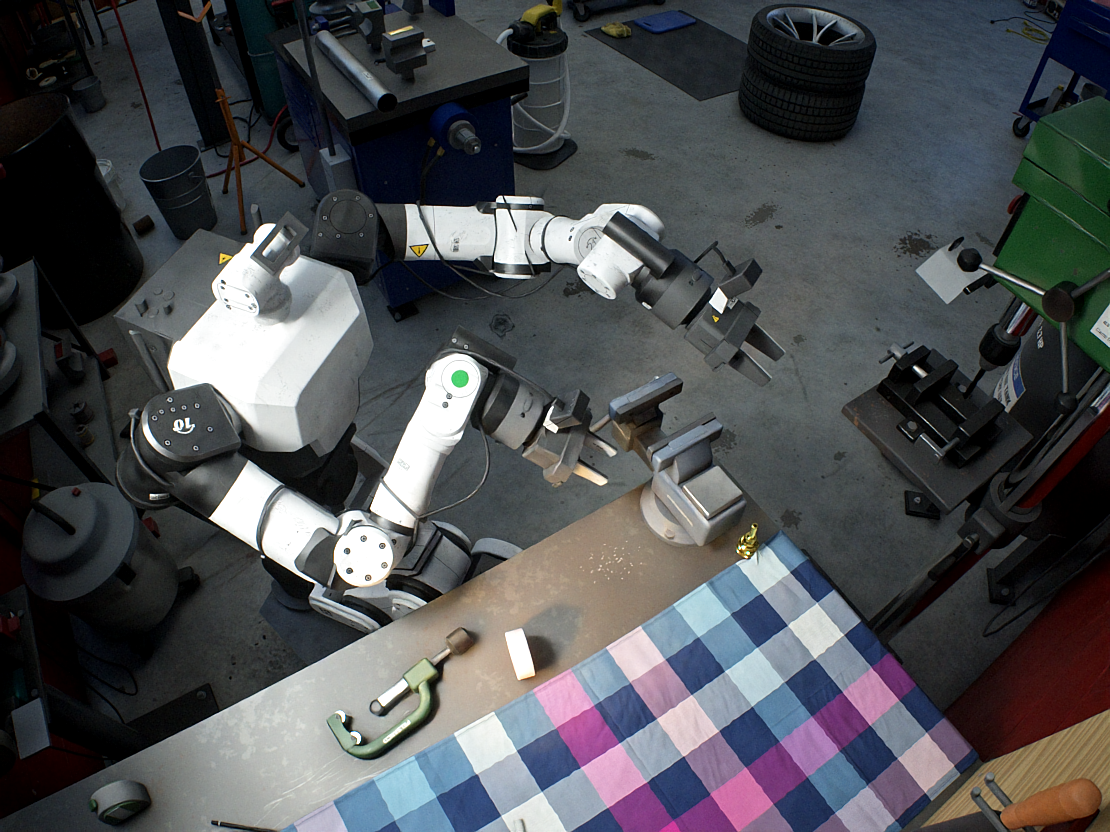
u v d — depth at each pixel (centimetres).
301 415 89.2
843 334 264.7
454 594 105.1
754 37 333.4
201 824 82.5
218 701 177.3
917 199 324.1
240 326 86.8
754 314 91.6
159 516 213.0
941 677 181.9
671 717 93.7
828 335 264.2
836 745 90.5
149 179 285.9
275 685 95.5
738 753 90.3
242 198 297.8
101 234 254.2
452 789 87.4
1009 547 206.9
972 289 97.5
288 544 83.1
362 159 207.0
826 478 224.0
